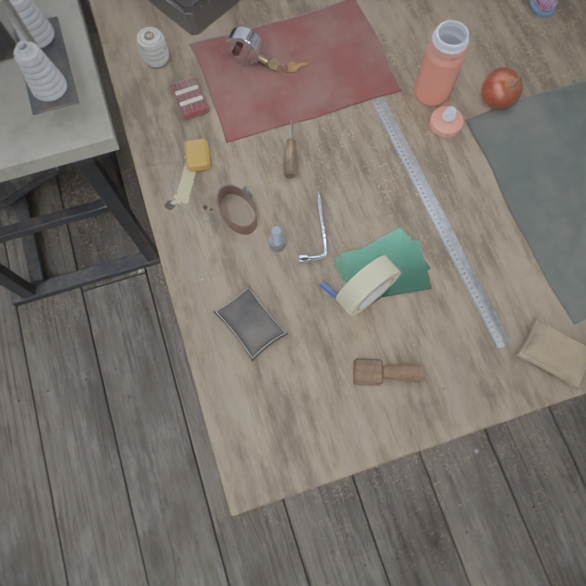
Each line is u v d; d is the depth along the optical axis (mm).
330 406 919
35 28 1016
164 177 1049
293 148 1046
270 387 928
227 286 983
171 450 1647
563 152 1065
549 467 1634
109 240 1855
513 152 1064
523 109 1095
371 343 952
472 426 909
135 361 1729
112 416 1677
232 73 1121
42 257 1836
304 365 940
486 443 1654
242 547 1567
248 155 1064
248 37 1062
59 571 1548
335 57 1133
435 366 939
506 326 961
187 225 1019
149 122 1086
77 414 1680
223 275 989
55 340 1750
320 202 1022
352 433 906
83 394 1698
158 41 1067
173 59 1132
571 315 966
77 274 1785
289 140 1055
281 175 1051
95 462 1637
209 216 1025
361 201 1034
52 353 1737
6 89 1110
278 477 885
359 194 1039
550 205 1031
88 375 1716
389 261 896
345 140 1074
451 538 1576
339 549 1565
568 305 971
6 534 1577
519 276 989
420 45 1144
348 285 872
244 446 899
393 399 922
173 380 1711
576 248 1005
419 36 1151
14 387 1704
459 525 1585
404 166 1056
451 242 1008
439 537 1575
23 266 1826
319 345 950
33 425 1669
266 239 1011
